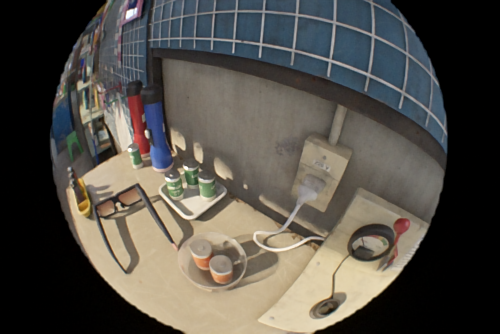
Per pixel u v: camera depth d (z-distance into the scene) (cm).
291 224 43.9
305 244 32.8
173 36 37.0
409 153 21.1
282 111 33.9
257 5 23.0
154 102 37.0
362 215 21.3
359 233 21.0
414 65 13.0
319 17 18.9
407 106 16.1
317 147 28.2
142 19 43.5
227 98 40.9
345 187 31.3
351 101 22.2
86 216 27.9
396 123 18.8
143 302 16.7
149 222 33.5
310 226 40.2
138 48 50.2
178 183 37.1
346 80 20.6
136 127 45.3
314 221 38.9
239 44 28.0
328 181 29.0
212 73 40.7
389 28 13.3
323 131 30.4
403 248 16.6
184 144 60.2
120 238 28.1
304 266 28.6
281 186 41.1
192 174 39.9
